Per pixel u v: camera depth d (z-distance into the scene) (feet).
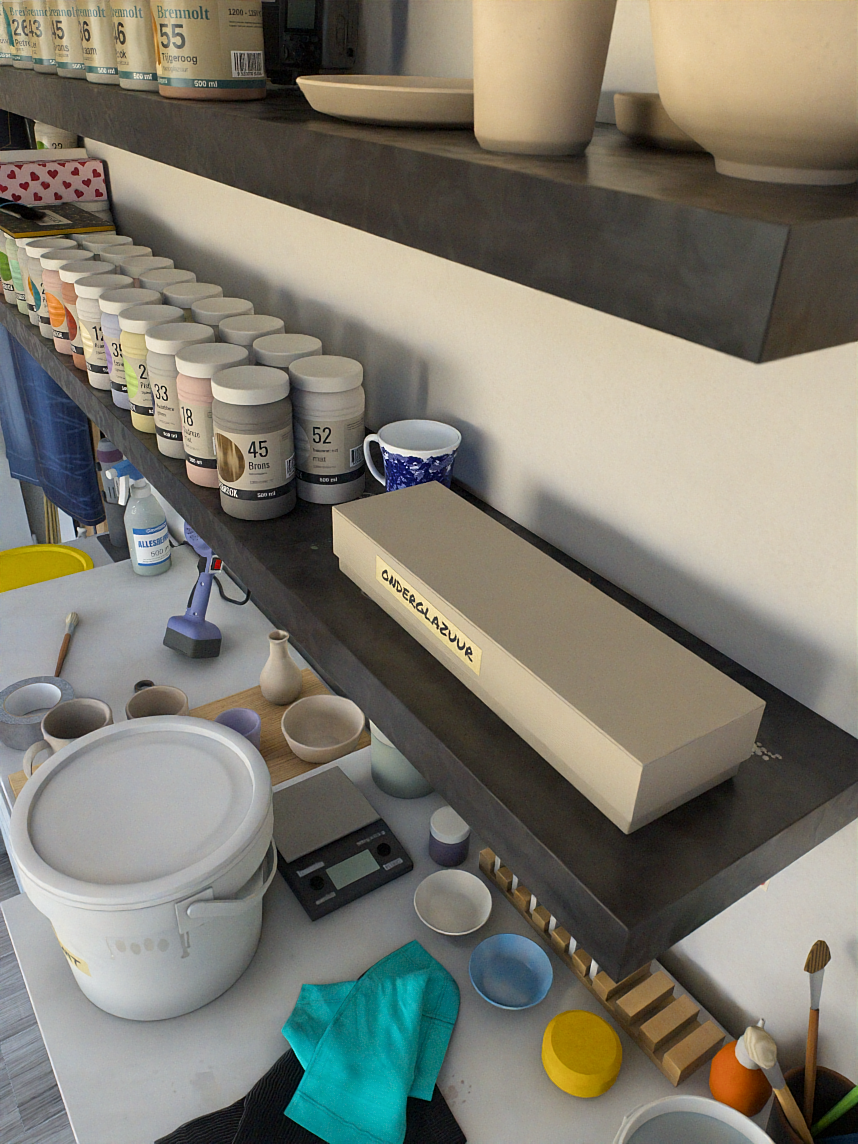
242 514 2.948
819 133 1.212
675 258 1.147
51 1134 5.044
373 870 3.128
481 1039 2.677
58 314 4.278
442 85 2.344
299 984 2.812
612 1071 2.519
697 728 1.810
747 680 2.302
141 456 3.543
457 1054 2.635
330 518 2.995
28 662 4.791
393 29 2.860
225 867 2.429
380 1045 2.563
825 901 2.344
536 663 1.981
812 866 2.348
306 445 2.976
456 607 2.165
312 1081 2.494
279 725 4.336
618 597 2.627
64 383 4.354
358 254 3.403
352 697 2.420
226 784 2.700
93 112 2.900
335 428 2.937
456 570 2.316
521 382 2.804
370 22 2.951
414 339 3.241
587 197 1.243
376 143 1.631
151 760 2.778
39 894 2.384
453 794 2.076
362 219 1.737
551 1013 2.756
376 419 3.630
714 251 1.096
